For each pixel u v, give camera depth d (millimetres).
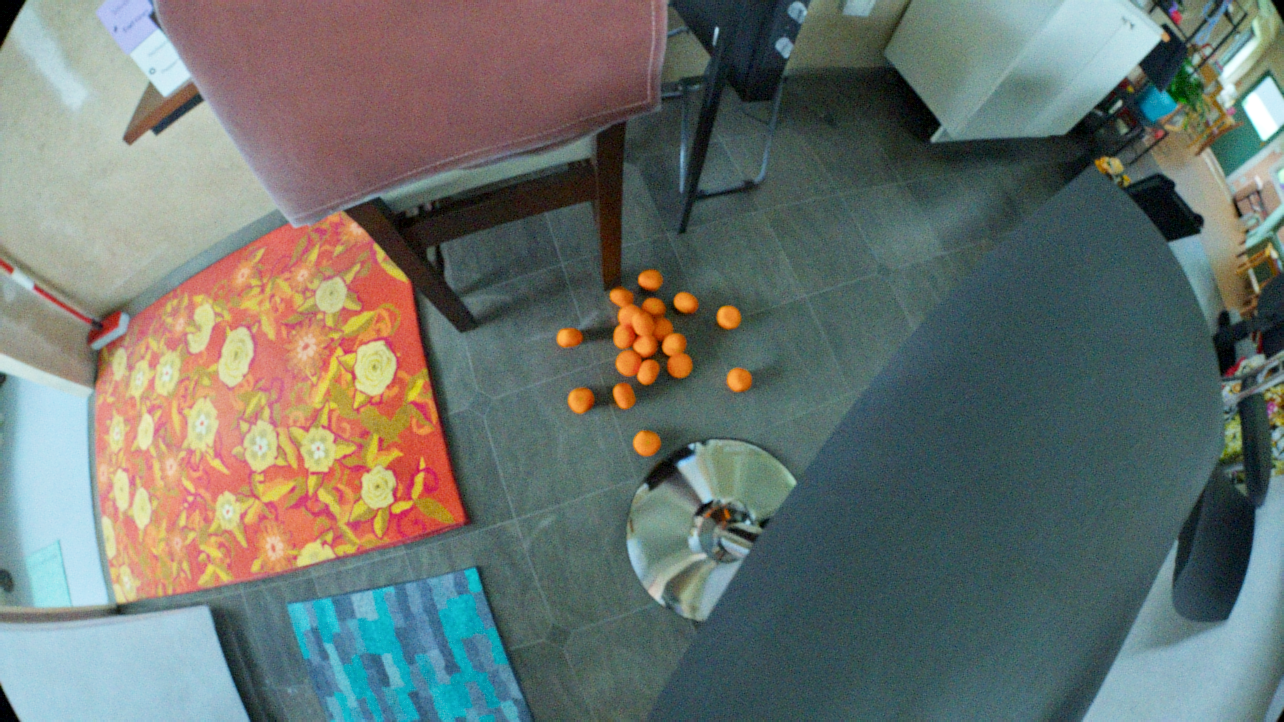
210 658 585
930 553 153
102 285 750
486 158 321
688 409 946
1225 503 365
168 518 740
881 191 1161
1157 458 158
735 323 971
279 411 861
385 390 900
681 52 1113
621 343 936
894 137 1239
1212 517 361
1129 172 1490
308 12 167
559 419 921
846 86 1292
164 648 464
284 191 262
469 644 770
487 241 1023
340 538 801
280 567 762
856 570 151
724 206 1095
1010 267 182
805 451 937
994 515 158
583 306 993
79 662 214
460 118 282
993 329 177
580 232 1045
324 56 193
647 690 777
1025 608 148
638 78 315
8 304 368
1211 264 1465
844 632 142
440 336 951
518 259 1015
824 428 954
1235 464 505
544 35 250
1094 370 165
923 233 1133
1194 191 1723
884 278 1076
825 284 1055
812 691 132
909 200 1164
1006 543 155
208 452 809
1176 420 154
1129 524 158
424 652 754
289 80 193
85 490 697
